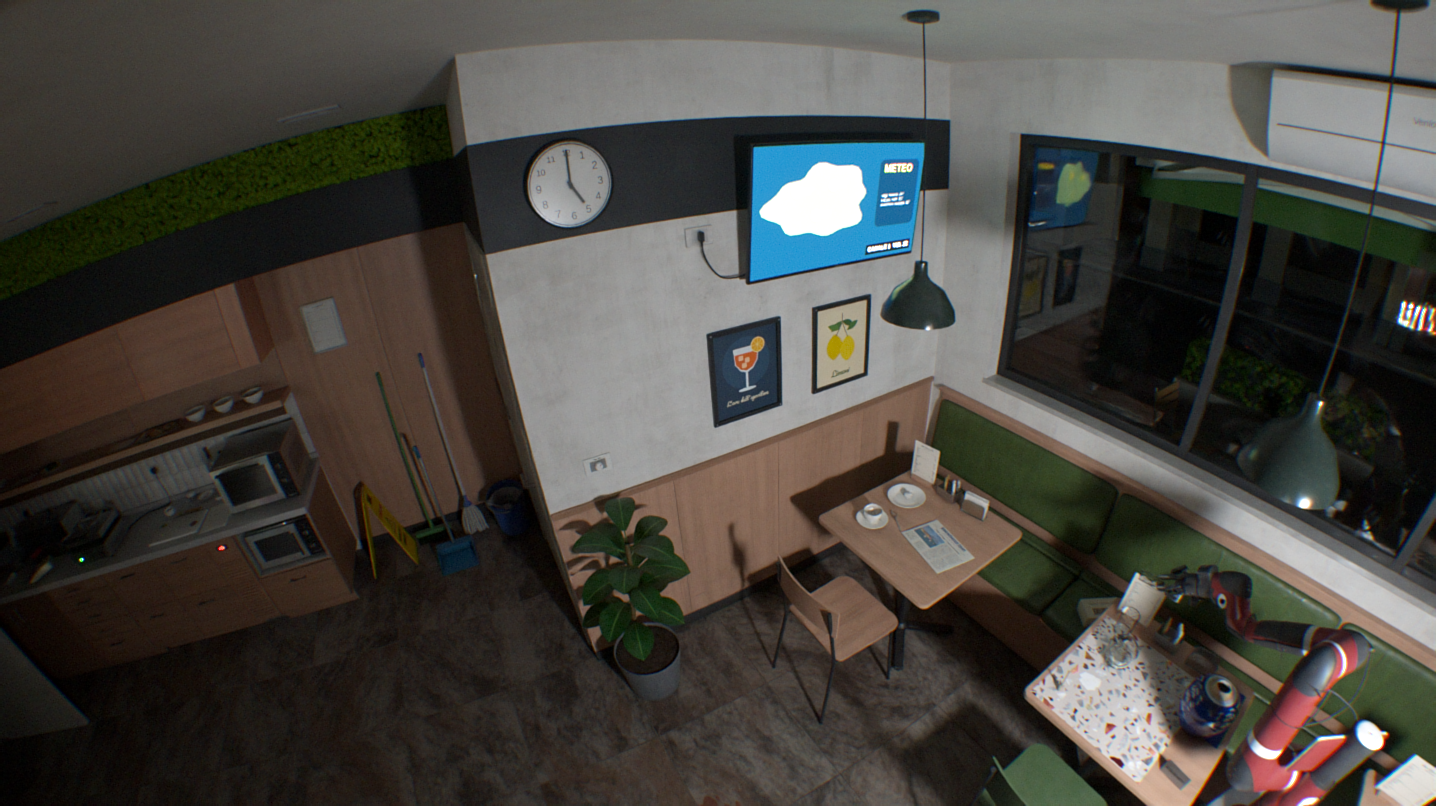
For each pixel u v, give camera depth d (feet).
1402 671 2.938
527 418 6.478
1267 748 2.491
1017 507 8.654
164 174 5.801
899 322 5.476
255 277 8.240
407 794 6.062
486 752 6.885
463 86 4.749
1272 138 3.532
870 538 7.555
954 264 8.963
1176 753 3.708
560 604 9.812
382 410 10.485
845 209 7.163
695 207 6.529
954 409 9.711
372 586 10.134
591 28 4.537
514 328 6.003
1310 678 2.305
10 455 5.905
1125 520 6.780
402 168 8.202
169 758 5.532
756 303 7.513
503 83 4.932
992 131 7.399
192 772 5.452
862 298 8.378
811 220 6.975
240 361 7.759
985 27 4.671
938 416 10.112
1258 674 4.872
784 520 9.472
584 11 3.868
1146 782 3.562
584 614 8.046
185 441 7.769
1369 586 3.507
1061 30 4.286
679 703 7.770
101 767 4.870
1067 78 5.968
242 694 7.154
